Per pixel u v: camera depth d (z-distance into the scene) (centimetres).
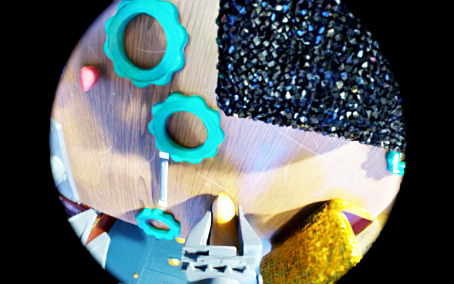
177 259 118.7
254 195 23.6
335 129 11.3
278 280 20.0
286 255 21.7
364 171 20.1
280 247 24.0
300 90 10.2
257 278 15.9
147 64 15.5
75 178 25.8
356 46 8.8
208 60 15.0
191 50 14.7
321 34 8.3
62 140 21.1
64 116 19.3
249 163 20.7
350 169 20.0
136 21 13.5
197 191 24.0
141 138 20.1
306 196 23.0
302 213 25.0
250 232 18.6
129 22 13.5
